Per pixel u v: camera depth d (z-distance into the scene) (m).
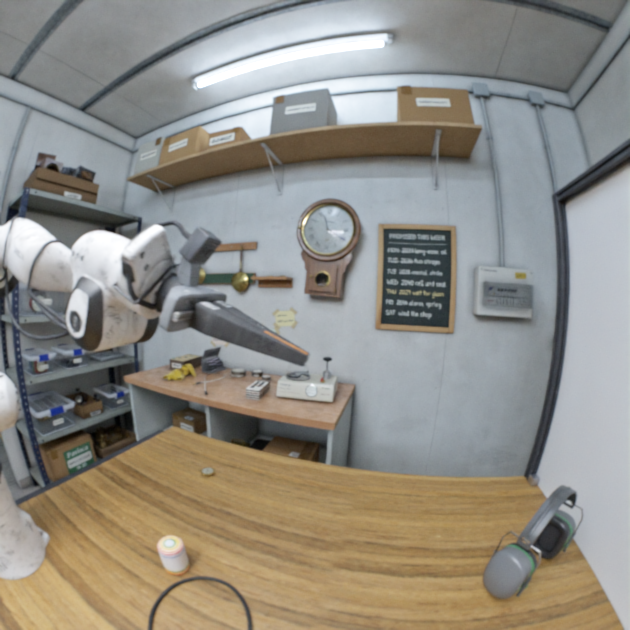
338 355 1.470
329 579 0.382
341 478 0.737
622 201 0.318
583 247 0.487
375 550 0.455
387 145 1.214
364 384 1.438
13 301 0.919
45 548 0.280
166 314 0.273
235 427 1.361
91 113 1.370
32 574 0.206
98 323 0.316
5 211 0.983
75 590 0.227
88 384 1.724
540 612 0.203
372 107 1.322
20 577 0.181
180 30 0.869
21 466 1.070
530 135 1.065
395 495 0.646
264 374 1.565
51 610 0.161
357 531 0.518
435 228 1.271
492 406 1.241
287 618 0.291
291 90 1.455
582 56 0.603
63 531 0.347
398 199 1.330
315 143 1.250
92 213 1.502
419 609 0.293
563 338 0.576
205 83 1.288
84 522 0.399
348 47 1.029
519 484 0.602
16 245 0.313
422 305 1.323
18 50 0.508
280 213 1.521
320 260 1.362
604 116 0.693
